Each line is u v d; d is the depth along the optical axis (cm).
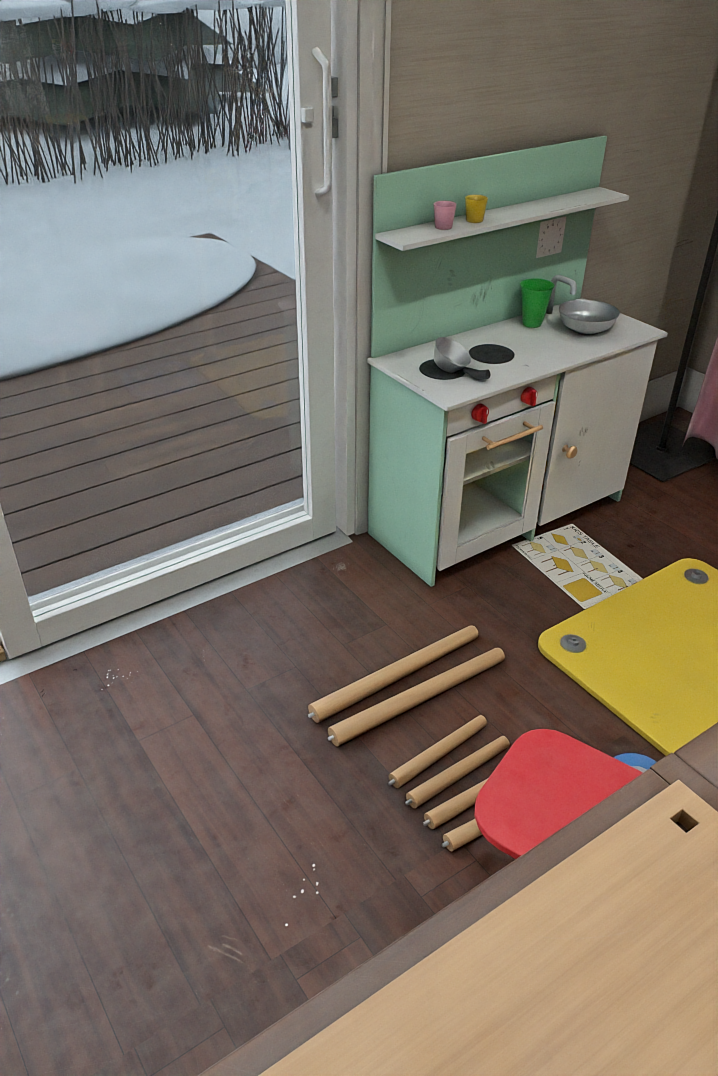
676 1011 57.9
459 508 204.0
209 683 188.6
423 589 214.8
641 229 238.6
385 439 209.9
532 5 182.2
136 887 149.4
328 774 168.9
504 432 199.3
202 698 185.0
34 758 171.9
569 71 196.6
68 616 196.4
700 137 233.4
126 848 155.5
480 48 180.2
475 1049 56.0
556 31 189.0
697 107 226.8
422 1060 55.4
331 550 227.7
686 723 177.3
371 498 225.7
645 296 254.8
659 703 181.8
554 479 220.5
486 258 207.0
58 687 187.6
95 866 152.6
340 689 182.5
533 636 201.0
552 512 227.7
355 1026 57.1
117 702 184.1
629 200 229.9
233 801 163.8
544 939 62.0
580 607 209.4
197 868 152.3
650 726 176.7
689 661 191.9
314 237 183.2
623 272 243.5
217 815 161.2
